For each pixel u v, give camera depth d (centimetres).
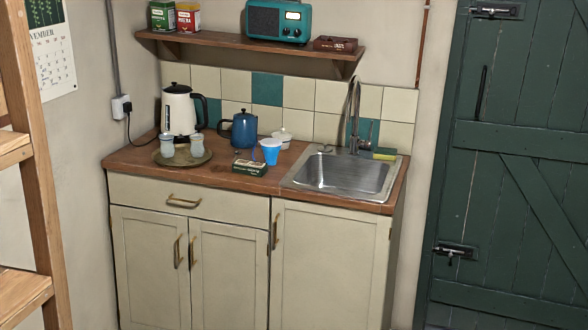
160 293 250.7
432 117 238.8
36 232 138.4
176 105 244.6
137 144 246.5
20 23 121.0
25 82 124.3
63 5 199.9
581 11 216.3
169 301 251.0
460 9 219.6
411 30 228.3
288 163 234.4
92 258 237.7
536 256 257.9
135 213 237.5
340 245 217.2
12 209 191.8
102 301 249.9
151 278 248.9
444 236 266.3
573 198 244.1
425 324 286.5
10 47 121.0
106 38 225.4
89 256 235.5
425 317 279.4
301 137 257.2
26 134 127.3
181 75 262.1
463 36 222.8
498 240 259.9
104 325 254.6
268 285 234.9
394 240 230.8
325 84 244.9
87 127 221.6
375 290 219.8
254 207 221.4
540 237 254.2
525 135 237.6
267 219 221.9
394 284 267.7
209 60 256.7
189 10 237.2
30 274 142.9
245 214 223.8
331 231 216.0
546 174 243.3
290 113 254.3
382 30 231.3
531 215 251.5
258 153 242.8
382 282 217.6
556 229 249.0
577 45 222.4
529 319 268.1
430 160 246.0
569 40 222.5
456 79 229.4
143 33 239.1
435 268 273.8
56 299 145.1
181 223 233.1
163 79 265.4
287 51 225.0
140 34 239.6
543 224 249.6
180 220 232.7
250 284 235.8
